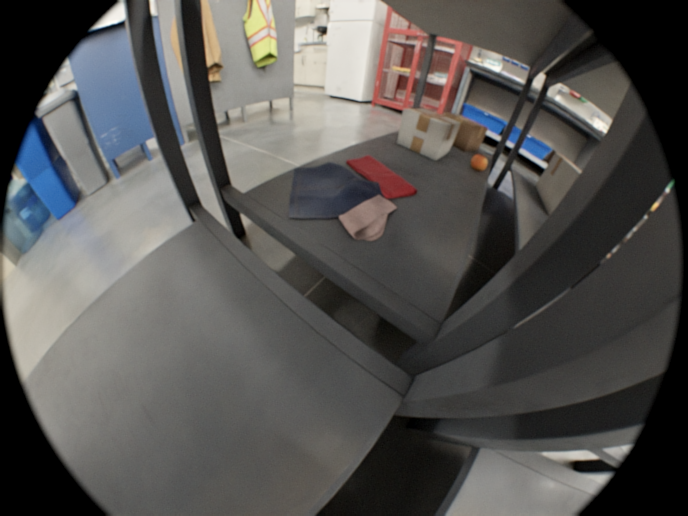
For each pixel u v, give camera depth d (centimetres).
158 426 15.9
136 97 69.7
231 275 31.9
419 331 29.8
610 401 5.1
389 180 54.4
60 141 41.7
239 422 19.0
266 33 96.2
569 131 139.8
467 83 194.2
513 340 10.3
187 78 25.4
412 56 209.7
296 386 22.9
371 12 144.3
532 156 165.0
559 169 61.0
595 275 5.5
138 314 24.6
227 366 23.1
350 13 155.3
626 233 5.9
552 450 8.5
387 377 24.6
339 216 42.4
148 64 17.0
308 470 16.7
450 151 86.8
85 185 71.1
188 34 18.3
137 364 20.0
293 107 182.9
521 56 49.9
